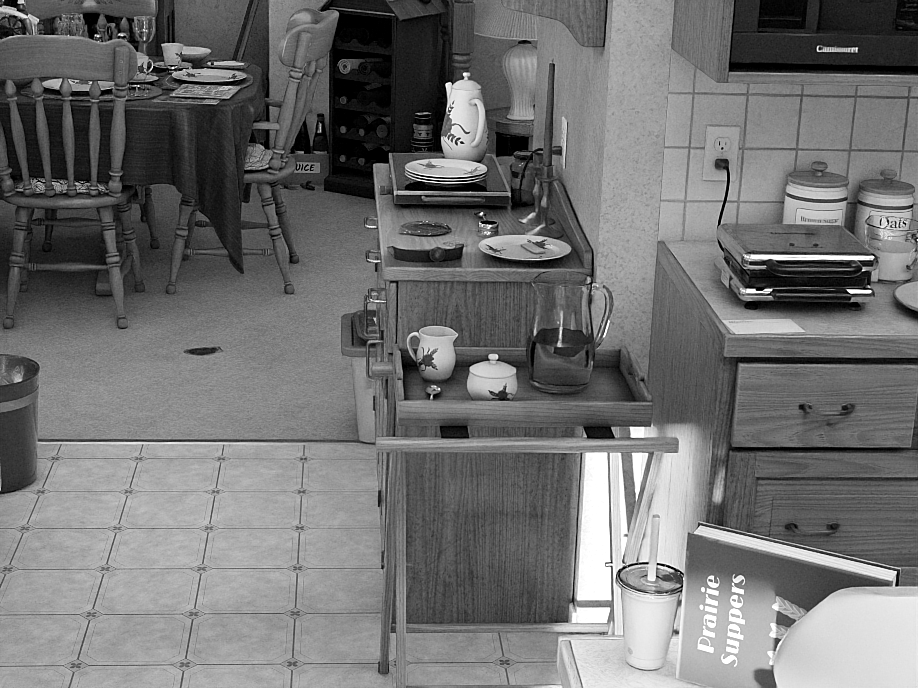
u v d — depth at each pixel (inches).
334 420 191.72
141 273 247.50
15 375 173.78
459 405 114.92
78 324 223.04
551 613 145.39
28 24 233.21
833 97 130.41
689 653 65.59
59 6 265.32
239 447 182.91
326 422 191.03
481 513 141.84
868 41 113.22
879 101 130.78
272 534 161.69
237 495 170.40
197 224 252.58
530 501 141.80
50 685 133.25
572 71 148.76
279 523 164.18
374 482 174.74
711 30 114.62
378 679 135.75
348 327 187.26
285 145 236.12
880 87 130.42
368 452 182.68
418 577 143.36
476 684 135.47
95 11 267.52
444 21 305.31
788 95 130.11
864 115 131.05
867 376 111.68
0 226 271.27
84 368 206.22
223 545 158.99
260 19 327.41
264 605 147.50
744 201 132.62
